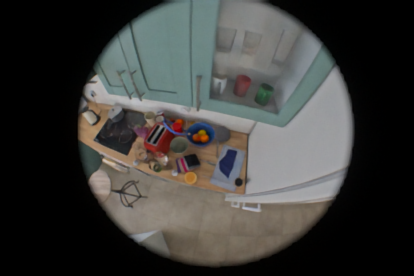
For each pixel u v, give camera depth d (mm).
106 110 1109
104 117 1045
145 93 485
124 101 1057
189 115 1078
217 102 467
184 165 856
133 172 1548
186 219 1295
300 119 403
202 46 288
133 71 368
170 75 397
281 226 1294
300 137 386
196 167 864
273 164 547
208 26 237
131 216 1156
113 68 378
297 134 408
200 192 1550
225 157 957
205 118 1074
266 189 539
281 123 492
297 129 414
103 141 872
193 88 427
